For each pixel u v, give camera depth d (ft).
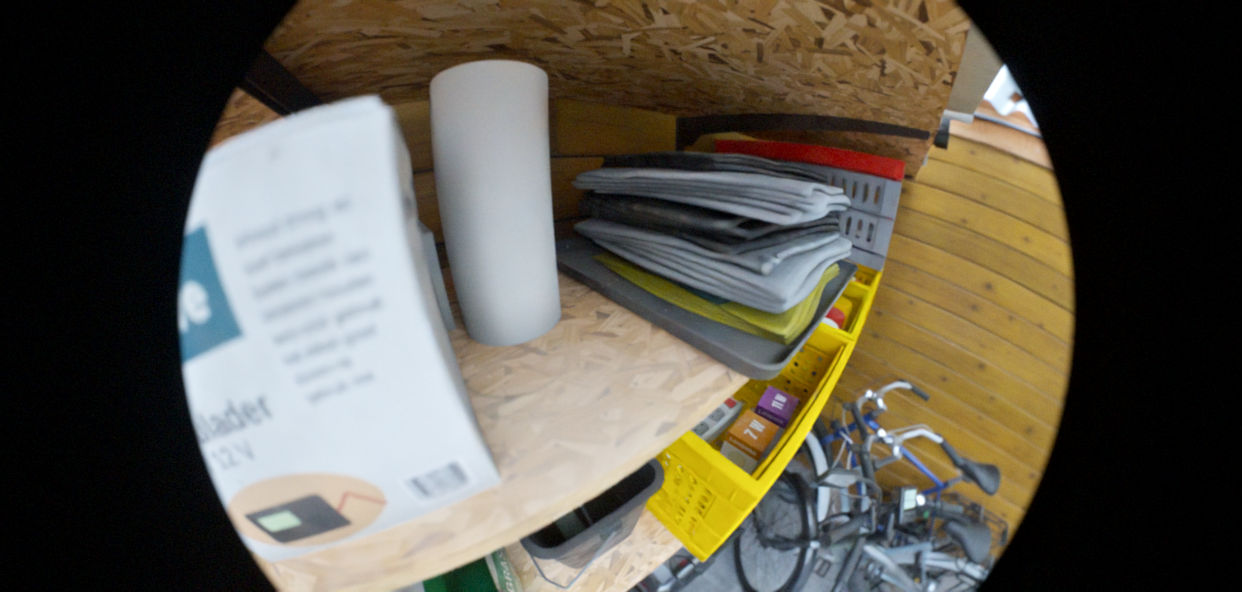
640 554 1.038
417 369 0.263
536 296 0.762
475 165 0.542
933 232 2.568
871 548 1.576
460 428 0.322
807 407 0.926
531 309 0.762
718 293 0.782
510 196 0.609
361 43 0.340
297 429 0.170
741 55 0.711
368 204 0.180
